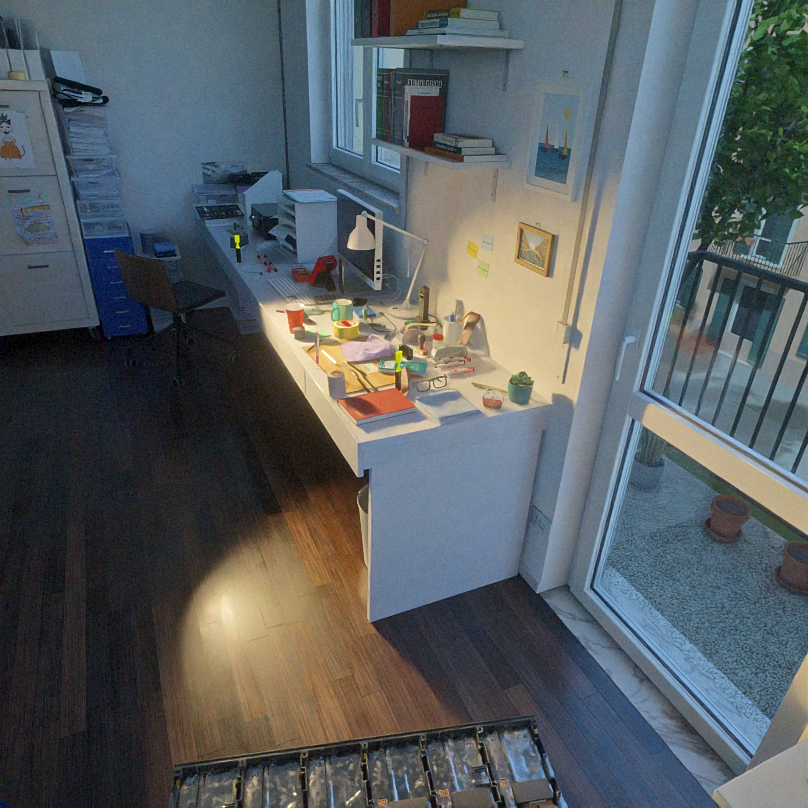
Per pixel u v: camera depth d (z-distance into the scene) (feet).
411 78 7.236
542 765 5.295
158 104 13.429
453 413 6.364
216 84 13.705
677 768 5.774
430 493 6.578
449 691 6.395
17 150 11.504
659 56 4.878
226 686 6.346
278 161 14.985
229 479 9.467
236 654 6.691
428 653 6.799
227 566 7.845
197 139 14.049
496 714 6.187
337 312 8.299
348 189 11.309
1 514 8.553
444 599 7.499
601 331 6.013
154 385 12.069
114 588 7.449
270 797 4.974
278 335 8.309
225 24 13.261
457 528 7.014
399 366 6.677
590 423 6.576
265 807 4.894
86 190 12.610
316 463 9.937
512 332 7.187
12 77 11.023
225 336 14.331
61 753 5.675
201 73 13.492
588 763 5.783
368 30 7.071
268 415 11.220
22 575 7.577
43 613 7.078
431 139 7.461
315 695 6.295
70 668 6.460
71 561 7.816
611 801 5.489
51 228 12.307
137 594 7.381
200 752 5.732
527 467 7.028
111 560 7.859
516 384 6.697
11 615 7.035
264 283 9.949
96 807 5.281
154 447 10.161
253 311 9.707
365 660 6.688
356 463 6.017
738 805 3.196
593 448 6.790
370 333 8.271
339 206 10.036
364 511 7.894
